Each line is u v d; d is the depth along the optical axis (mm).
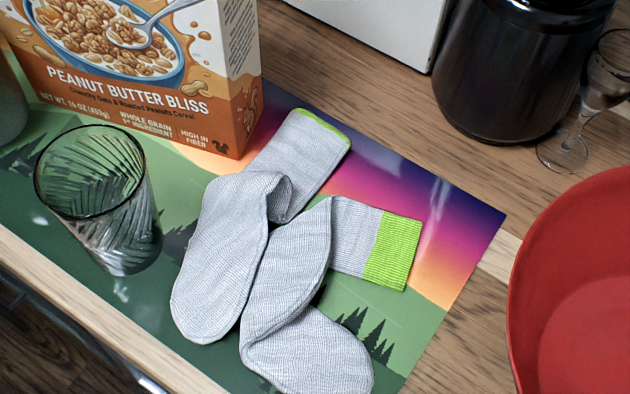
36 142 588
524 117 552
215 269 514
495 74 522
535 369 469
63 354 1408
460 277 531
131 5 449
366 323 510
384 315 513
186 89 513
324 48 656
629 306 509
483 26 501
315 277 493
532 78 513
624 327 500
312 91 628
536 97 531
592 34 486
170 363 494
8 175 570
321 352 490
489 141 591
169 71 500
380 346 501
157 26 459
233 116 526
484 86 537
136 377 1214
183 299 508
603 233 488
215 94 506
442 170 586
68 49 521
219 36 446
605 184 460
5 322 1441
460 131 603
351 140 597
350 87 632
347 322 510
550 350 485
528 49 490
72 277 527
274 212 537
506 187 579
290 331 497
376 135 604
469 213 561
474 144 601
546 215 438
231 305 496
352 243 536
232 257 514
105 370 1393
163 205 559
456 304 522
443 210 562
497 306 522
